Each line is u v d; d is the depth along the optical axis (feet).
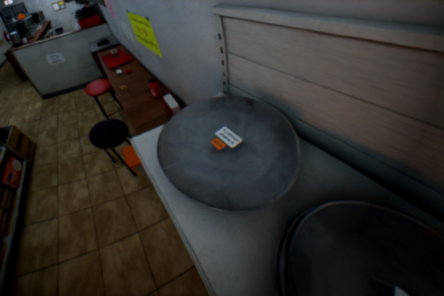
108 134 3.137
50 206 2.018
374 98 0.307
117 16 5.588
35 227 1.449
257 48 0.978
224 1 1.242
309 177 0.373
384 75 0.285
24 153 3.578
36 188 2.538
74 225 1.572
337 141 0.420
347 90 0.421
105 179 2.917
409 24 0.231
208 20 1.512
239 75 1.210
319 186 0.310
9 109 6.993
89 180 2.900
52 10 21.357
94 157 3.827
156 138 1.093
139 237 1.291
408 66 0.216
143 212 1.834
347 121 0.396
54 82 8.133
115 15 5.854
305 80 0.649
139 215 1.770
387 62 0.280
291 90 0.743
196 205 0.450
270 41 0.865
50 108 6.988
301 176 0.398
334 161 0.378
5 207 1.576
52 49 8.042
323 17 0.544
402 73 0.231
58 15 21.668
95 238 1.303
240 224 0.293
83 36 8.549
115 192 2.460
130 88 3.867
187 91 2.566
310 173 0.389
